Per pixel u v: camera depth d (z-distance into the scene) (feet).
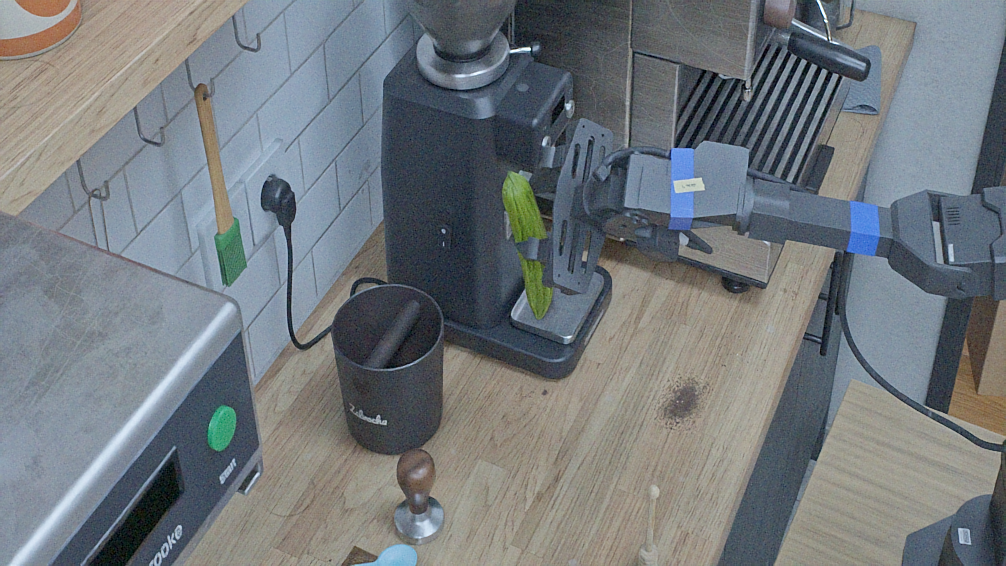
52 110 3.133
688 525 4.877
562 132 5.668
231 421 2.418
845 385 8.845
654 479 5.037
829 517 5.017
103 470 2.122
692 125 6.122
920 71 7.469
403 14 5.948
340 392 5.396
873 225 3.930
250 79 4.918
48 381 2.247
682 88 6.135
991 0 7.080
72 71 3.252
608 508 4.941
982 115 7.434
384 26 5.805
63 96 3.175
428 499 4.928
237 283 5.153
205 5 3.507
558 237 4.277
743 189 3.952
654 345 5.555
